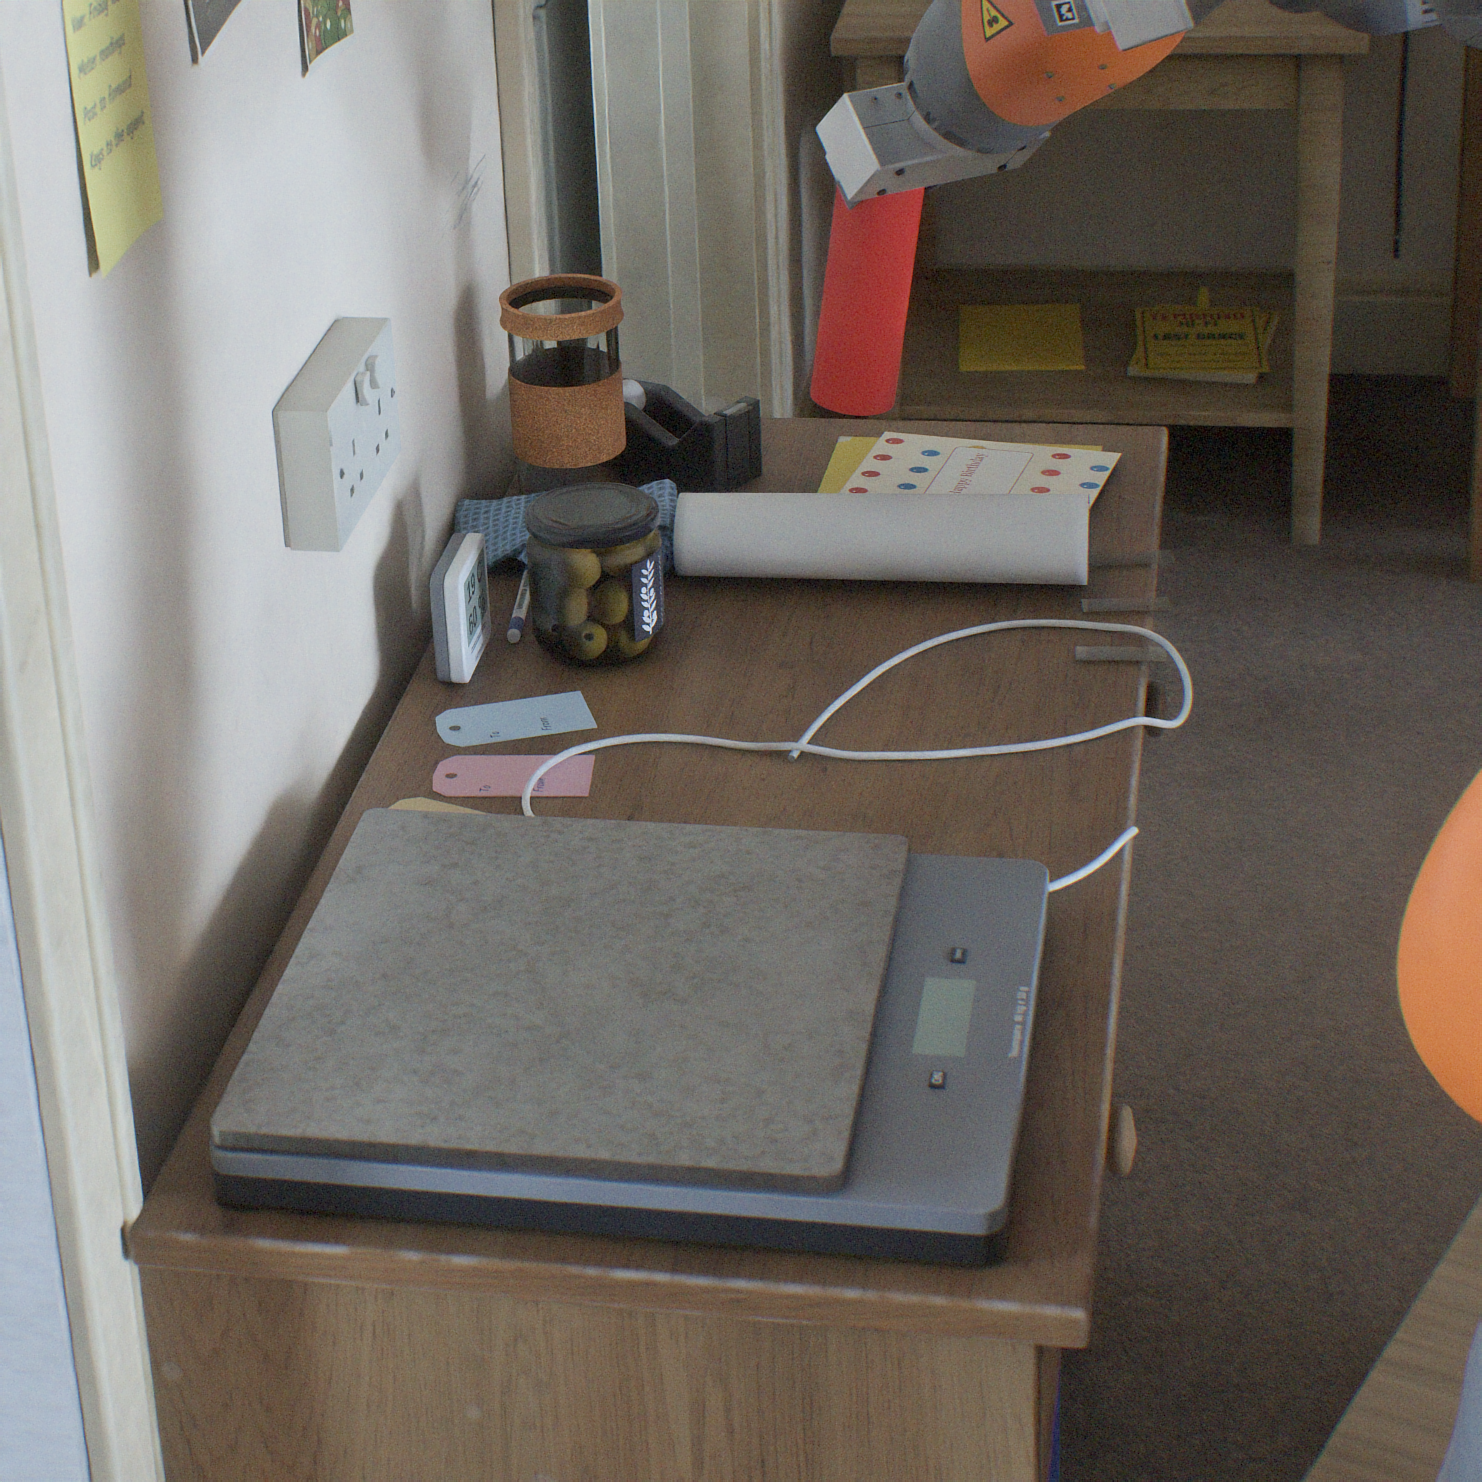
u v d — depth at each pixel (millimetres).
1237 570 3900
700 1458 1620
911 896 1802
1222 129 4335
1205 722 3573
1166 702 2226
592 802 1988
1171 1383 2609
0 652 1473
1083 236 4434
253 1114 1638
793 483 2387
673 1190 1580
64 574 1519
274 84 1896
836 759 2015
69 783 1548
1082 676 2089
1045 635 2143
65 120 1568
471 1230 1616
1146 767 3494
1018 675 2096
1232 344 4069
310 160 1972
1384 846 3316
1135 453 2392
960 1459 1585
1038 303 4275
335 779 2064
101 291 1623
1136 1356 2641
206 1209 1647
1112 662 2103
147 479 1698
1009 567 2181
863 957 1728
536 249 2487
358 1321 1635
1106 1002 1755
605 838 1858
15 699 1482
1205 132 4341
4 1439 1649
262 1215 1639
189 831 1782
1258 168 4344
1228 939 3182
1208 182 4367
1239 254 4396
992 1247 1554
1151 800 3431
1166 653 3724
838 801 1968
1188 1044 3028
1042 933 1774
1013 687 2082
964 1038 1674
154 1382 1680
